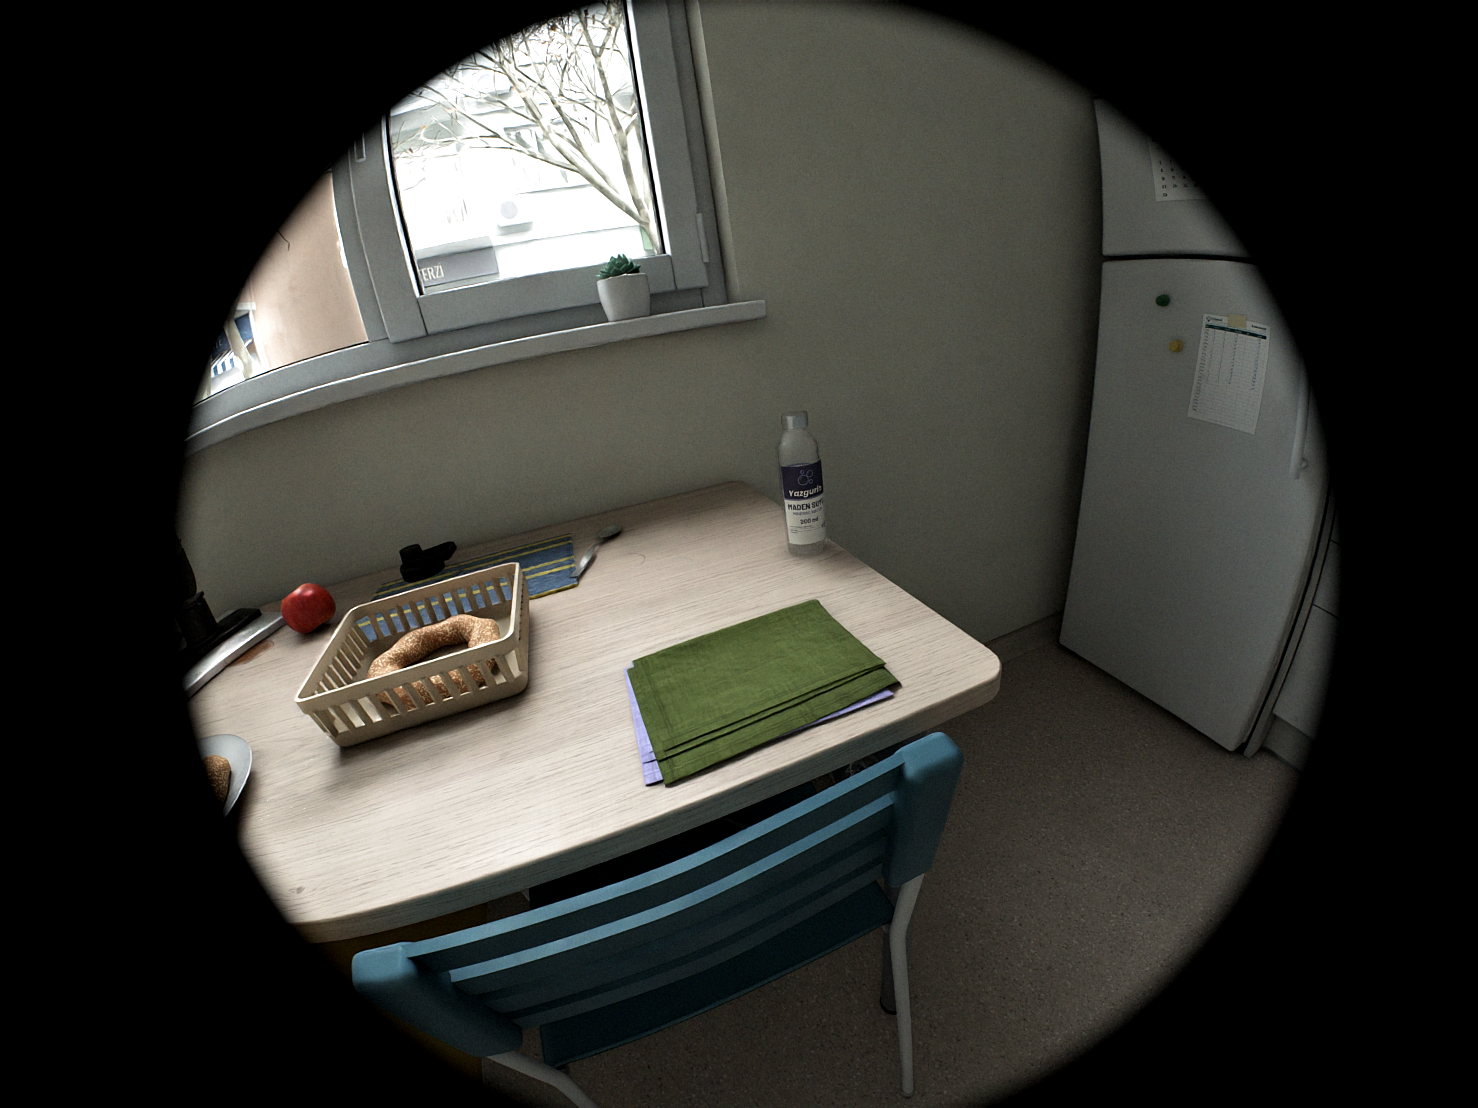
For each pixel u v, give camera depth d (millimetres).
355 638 521
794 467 591
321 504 757
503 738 414
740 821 640
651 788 351
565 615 593
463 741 416
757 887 319
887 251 936
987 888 927
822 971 841
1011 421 1201
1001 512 1302
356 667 503
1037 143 949
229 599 744
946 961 821
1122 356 1059
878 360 1017
